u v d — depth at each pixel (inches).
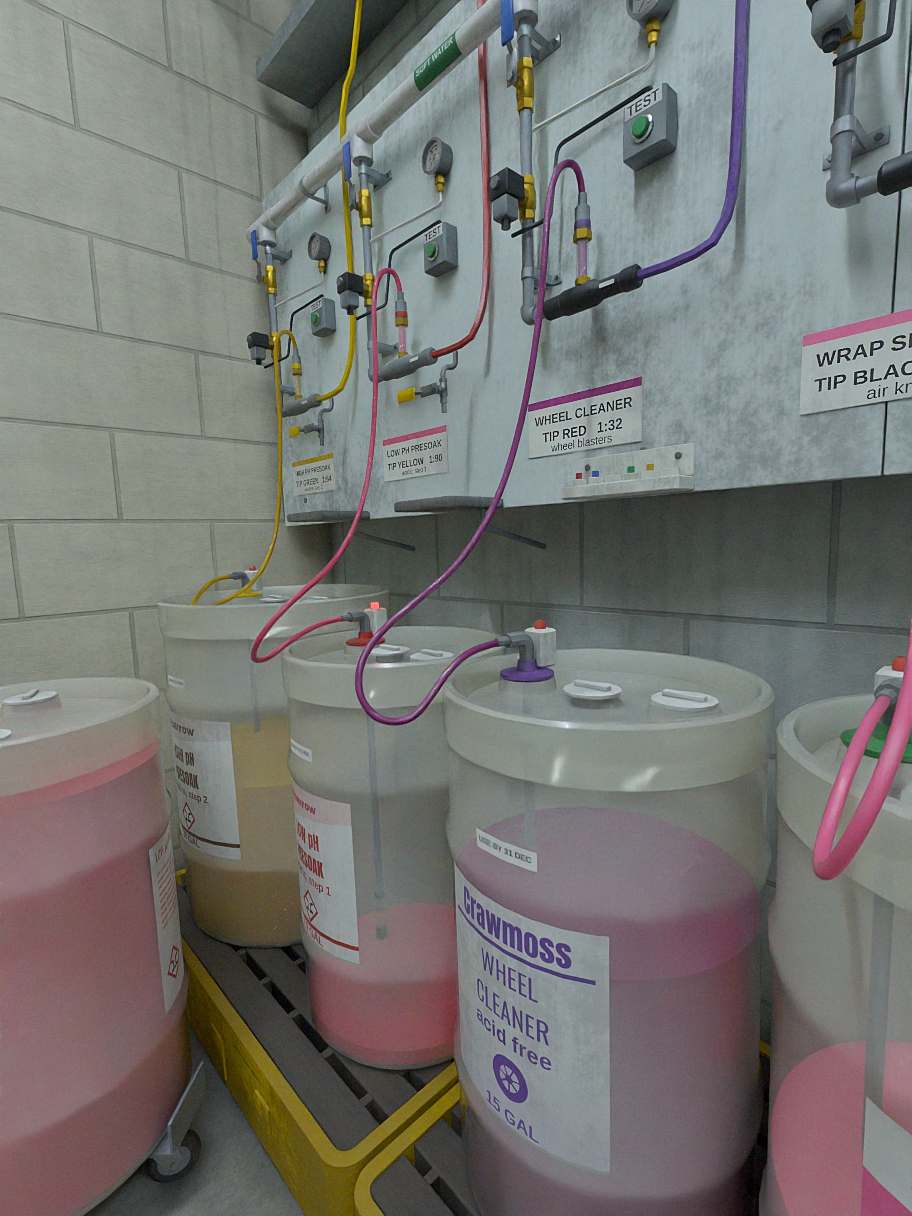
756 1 25.78
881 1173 15.14
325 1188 30.66
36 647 49.35
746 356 27.59
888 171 21.36
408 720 26.53
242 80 57.52
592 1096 22.68
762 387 27.23
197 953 46.23
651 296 30.59
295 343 53.29
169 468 55.39
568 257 33.91
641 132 28.41
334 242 50.33
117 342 51.81
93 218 50.01
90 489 51.18
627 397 32.10
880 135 23.03
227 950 46.43
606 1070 22.41
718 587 35.98
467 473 41.79
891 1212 15.01
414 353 44.47
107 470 51.96
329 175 46.75
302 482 58.65
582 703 26.75
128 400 52.69
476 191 38.34
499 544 48.79
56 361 48.92
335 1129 32.04
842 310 24.70
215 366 57.60
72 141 48.68
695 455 29.83
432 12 47.70
